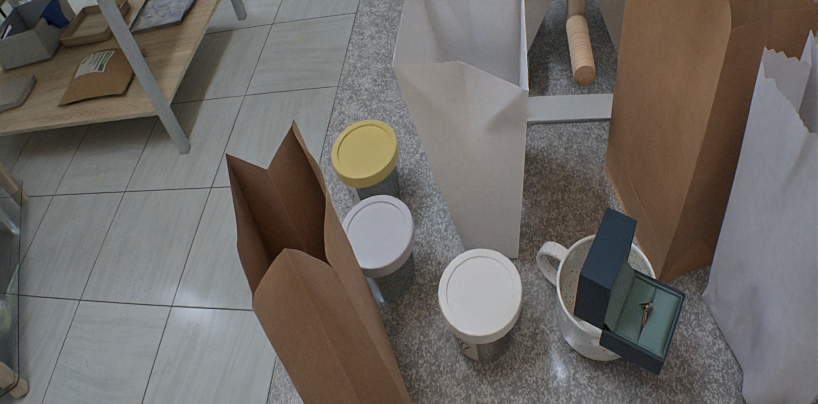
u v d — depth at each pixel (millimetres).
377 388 433
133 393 1573
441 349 543
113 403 1563
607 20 587
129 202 2055
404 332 561
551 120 681
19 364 1704
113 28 1712
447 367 531
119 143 2283
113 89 2077
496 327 464
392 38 841
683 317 512
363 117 751
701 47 386
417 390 523
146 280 1816
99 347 1690
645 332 421
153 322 1711
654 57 450
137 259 1879
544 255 535
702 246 516
